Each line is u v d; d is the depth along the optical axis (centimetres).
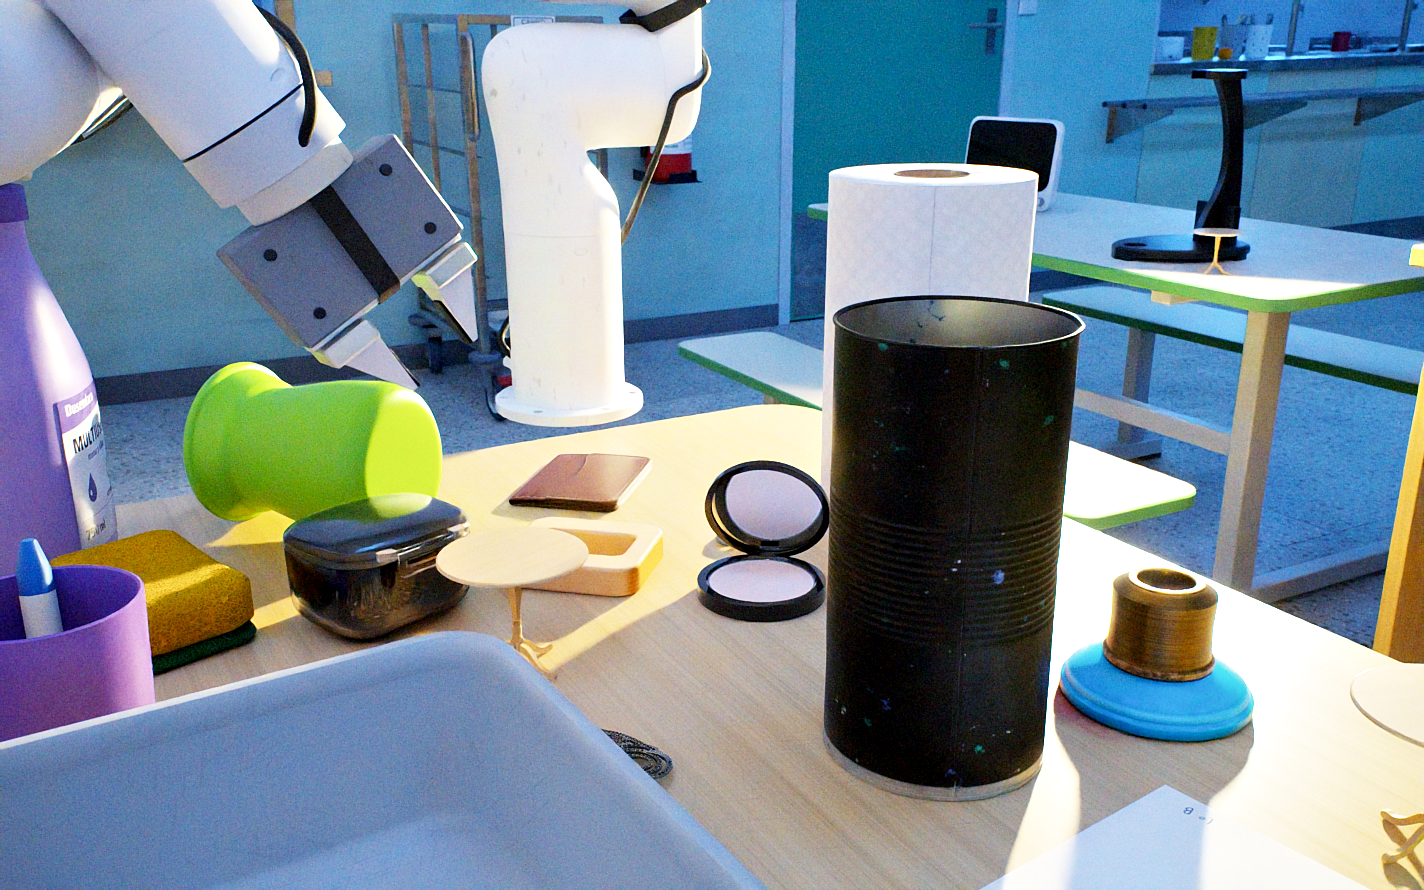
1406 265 205.0
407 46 376.3
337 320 67.5
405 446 79.3
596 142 103.5
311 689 49.3
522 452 99.6
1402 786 56.5
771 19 432.4
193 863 48.0
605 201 103.7
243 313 373.6
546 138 99.6
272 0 356.7
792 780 56.2
